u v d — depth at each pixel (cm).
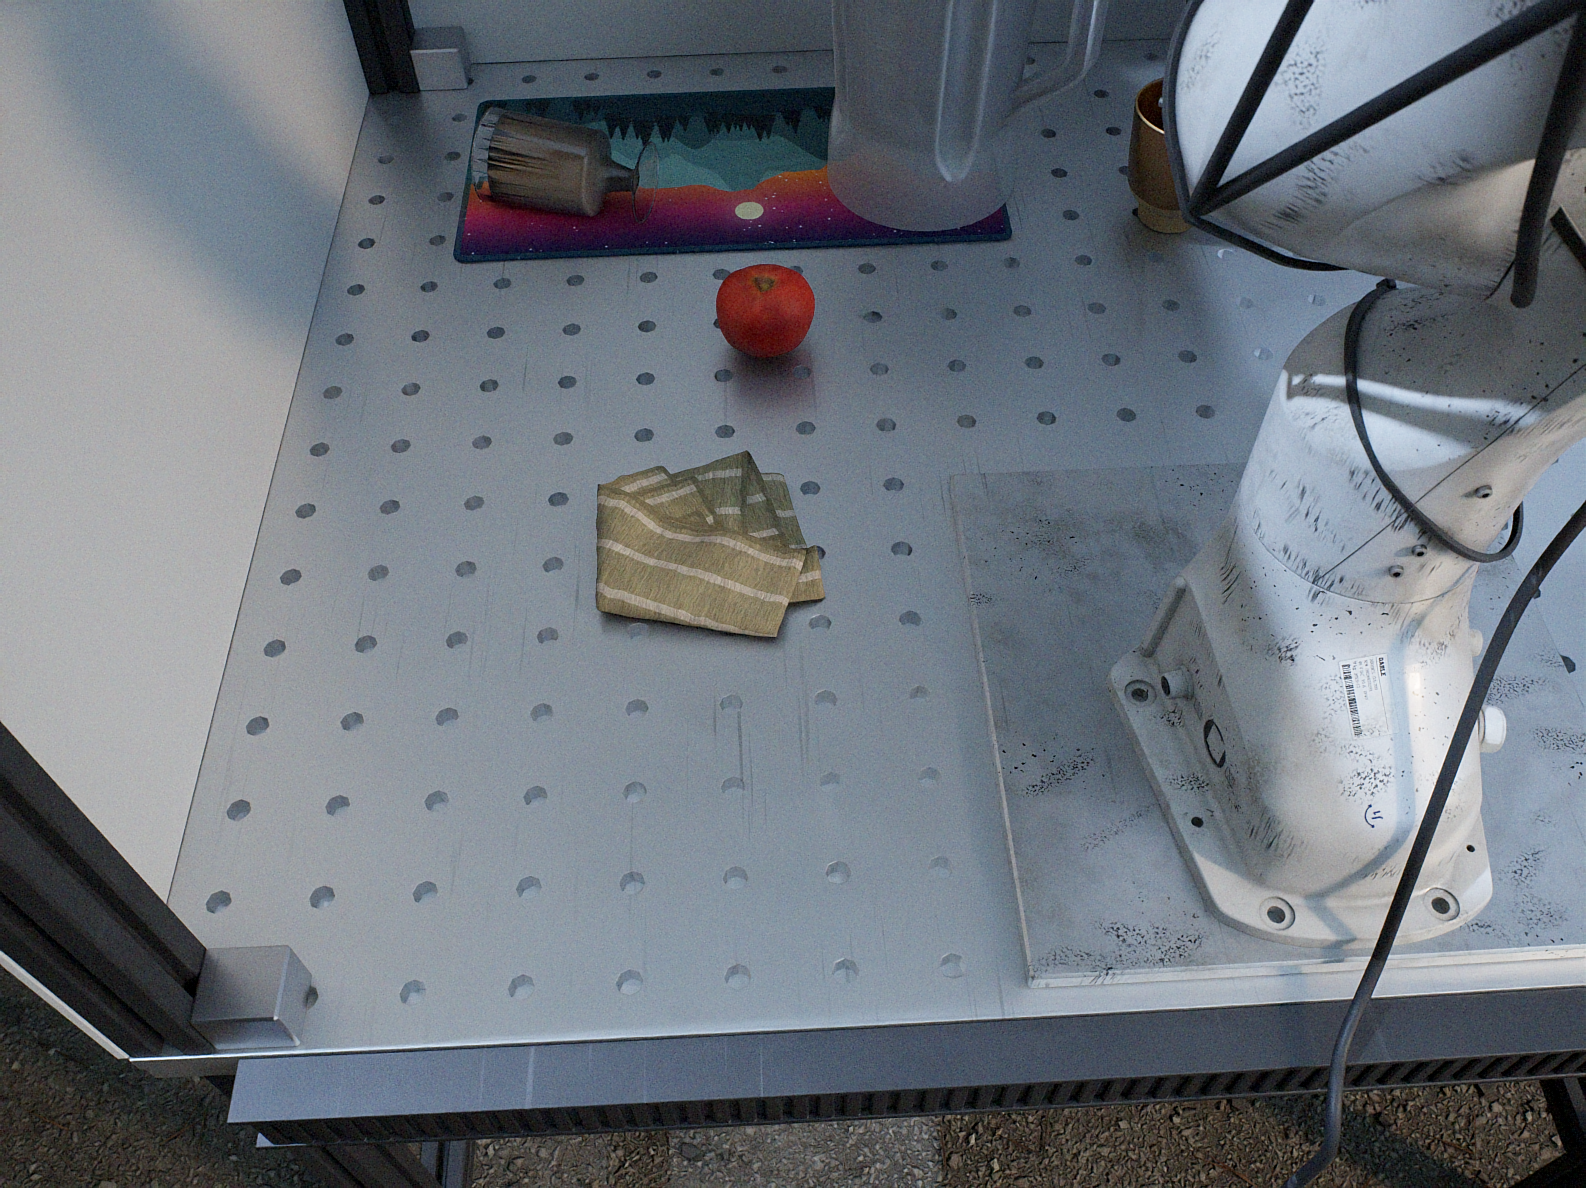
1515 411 48.7
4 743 46.6
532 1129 64.1
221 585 75.8
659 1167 126.8
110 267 64.2
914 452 85.2
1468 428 50.2
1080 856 66.8
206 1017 60.0
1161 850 66.9
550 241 98.0
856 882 67.6
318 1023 63.5
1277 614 61.2
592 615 77.8
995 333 91.8
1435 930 63.5
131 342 66.1
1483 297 47.1
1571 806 68.1
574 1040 62.9
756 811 70.0
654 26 110.7
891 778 71.1
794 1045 62.9
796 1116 64.4
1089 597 76.5
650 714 73.7
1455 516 53.8
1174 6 111.5
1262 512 59.8
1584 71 31.9
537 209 100.3
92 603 61.1
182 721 70.0
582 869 68.1
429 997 64.2
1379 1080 65.5
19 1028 135.4
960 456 85.0
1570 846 66.8
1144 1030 63.2
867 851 68.6
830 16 110.8
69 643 59.0
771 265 88.0
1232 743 64.2
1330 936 63.2
